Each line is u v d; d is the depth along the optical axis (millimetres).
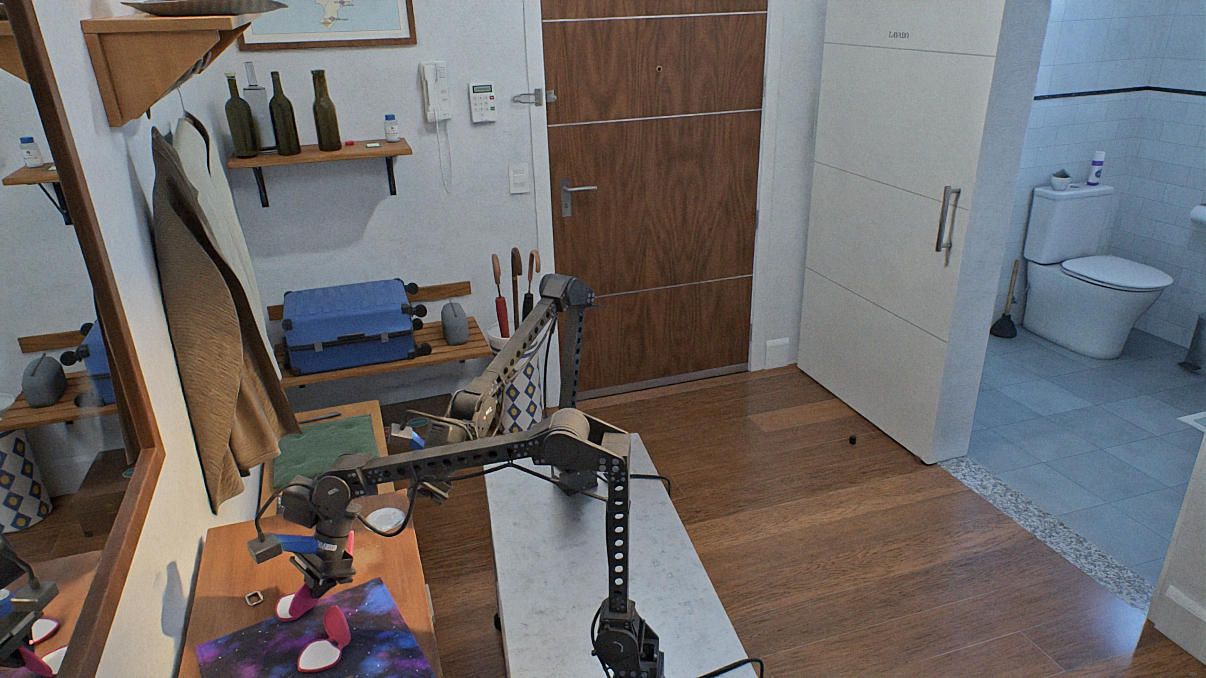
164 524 1416
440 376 3610
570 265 3606
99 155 1387
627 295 3755
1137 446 3396
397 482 3283
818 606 2569
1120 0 4002
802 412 3732
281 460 2539
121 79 1473
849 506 3054
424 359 3125
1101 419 3608
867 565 2743
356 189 3191
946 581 2663
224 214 2130
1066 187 4173
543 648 1586
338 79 3021
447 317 3214
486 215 3397
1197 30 3988
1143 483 3150
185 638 1438
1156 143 4256
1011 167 2864
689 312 3898
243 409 1831
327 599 1452
